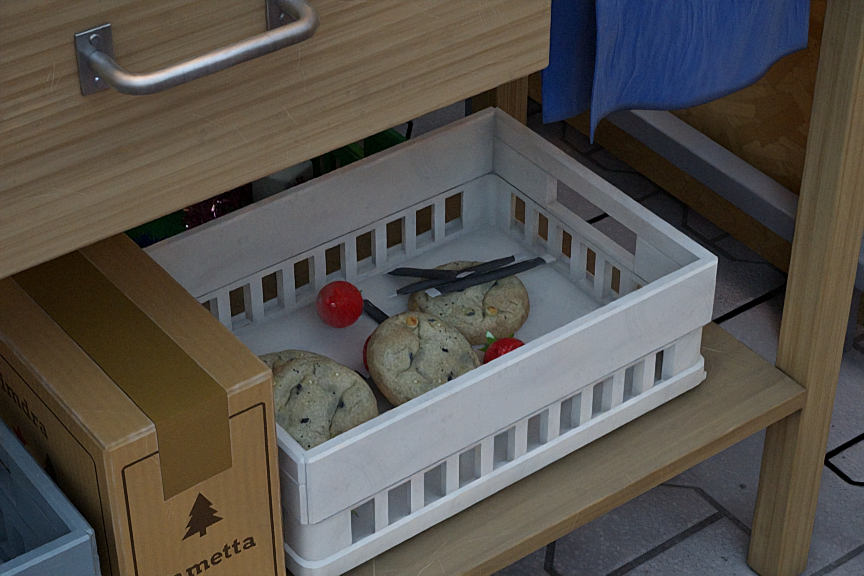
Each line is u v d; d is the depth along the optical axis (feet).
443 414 4.092
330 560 4.109
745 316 6.074
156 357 3.749
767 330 6.016
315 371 4.380
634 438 4.540
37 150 2.871
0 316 3.857
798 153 5.818
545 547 5.259
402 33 3.198
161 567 3.806
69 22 2.789
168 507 3.730
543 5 3.367
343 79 3.171
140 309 3.876
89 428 3.584
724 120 6.055
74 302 3.897
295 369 4.375
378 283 4.948
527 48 3.398
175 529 3.777
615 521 5.336
